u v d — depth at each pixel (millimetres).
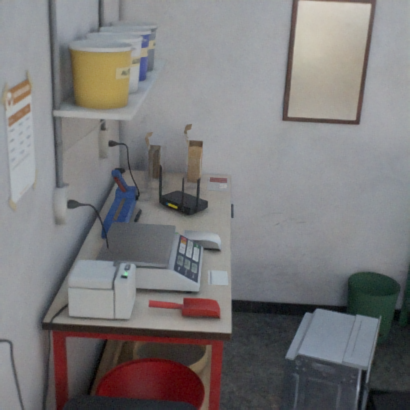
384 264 3496
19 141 1637
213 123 3236
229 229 2615
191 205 2729
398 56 3086
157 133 3264
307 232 3441
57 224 2088
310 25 3031
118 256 2072
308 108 3177
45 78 1853
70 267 2312
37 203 1841
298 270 3526
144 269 2053
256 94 3175
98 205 2793
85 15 2330
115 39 2133
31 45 1702
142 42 2229
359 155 3274
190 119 3232
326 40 3054
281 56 3103
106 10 2729
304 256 3494
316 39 3054
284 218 3415
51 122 1945
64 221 2053
